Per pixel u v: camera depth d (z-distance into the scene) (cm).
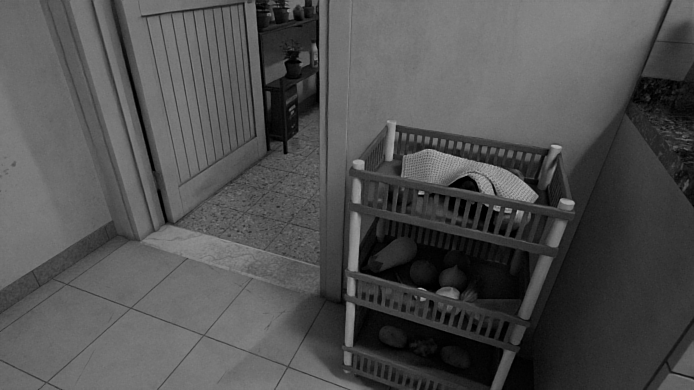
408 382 114.6
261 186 228.9
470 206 84.1
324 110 115.5
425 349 119.5
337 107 112.5
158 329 139.8
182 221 196.8
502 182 88.1
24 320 141.6
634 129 80.8
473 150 105.6
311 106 355.2
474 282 102.0
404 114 107.7
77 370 125.3
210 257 173.2
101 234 177.6
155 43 161.9
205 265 169.3
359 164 82.6
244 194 220.7
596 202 94.2
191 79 185.5
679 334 50.6
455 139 102.1
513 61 92.1
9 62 130.9
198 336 137.7
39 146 145.4
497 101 97.6
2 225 139.3
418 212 88.1
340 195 127.0
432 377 105.4
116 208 174.6
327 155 122.6
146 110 164.1
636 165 75.8
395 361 109.0
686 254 53.0
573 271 100.0
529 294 82.9
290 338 138.0
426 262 105.6
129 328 139.8
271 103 272.5
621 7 80.4
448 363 117.9
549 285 116.8
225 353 132.1
